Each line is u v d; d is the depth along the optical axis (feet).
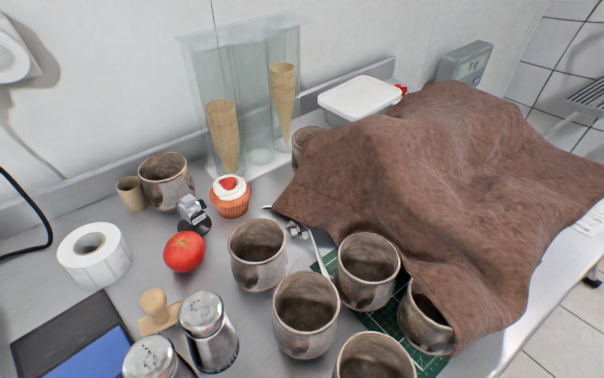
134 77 2.038
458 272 1.420
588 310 4.703
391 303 1.645
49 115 1.879
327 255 1.849
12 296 1.716
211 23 2.147
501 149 2.390
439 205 1.700
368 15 2.941
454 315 1.281
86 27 1.771
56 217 2.087
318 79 2.978
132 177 2.088
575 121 5.614
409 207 1.704
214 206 2.144
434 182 1.803
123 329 1.565
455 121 2.173
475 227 1.599
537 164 2.382
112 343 1.487
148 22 1.929
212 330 1.234
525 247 1.507
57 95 1.852
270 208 2.091
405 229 1.726
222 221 2.051
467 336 1.256
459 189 1.935
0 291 1.739
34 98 1.801
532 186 1.801
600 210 2.089
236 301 1.671
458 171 2.028
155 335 1.186
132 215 2.096
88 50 1.827
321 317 1.569
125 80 2.017
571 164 2.390
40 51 1.716
